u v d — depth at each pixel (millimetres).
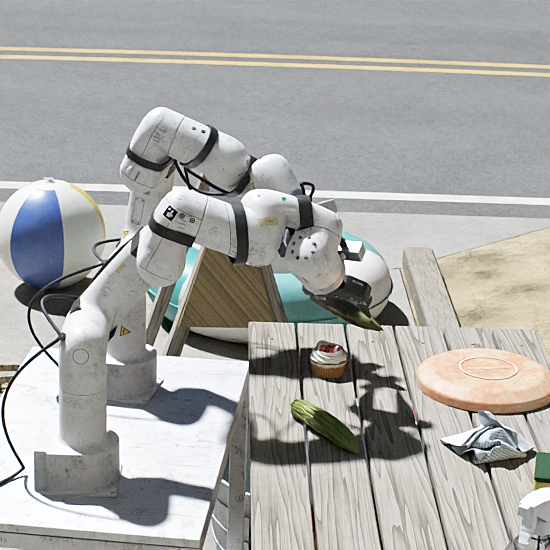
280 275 5075
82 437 2649
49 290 5533
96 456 2644
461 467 2503
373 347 2974
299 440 2578
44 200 5360
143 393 3045
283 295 5005
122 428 2918
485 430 2544
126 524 2571
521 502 2063
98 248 5453
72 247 5357
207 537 3905
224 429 2931
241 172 2900
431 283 5477
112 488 2678
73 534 2551
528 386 2742
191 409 3010
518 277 5852
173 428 2927
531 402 2716
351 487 2425
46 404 3006
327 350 2829
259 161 2880
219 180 2908
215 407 3023
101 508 2619
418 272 5582
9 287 5547
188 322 4098
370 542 2262
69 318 2676
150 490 2688
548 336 5291
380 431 2621
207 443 2872
